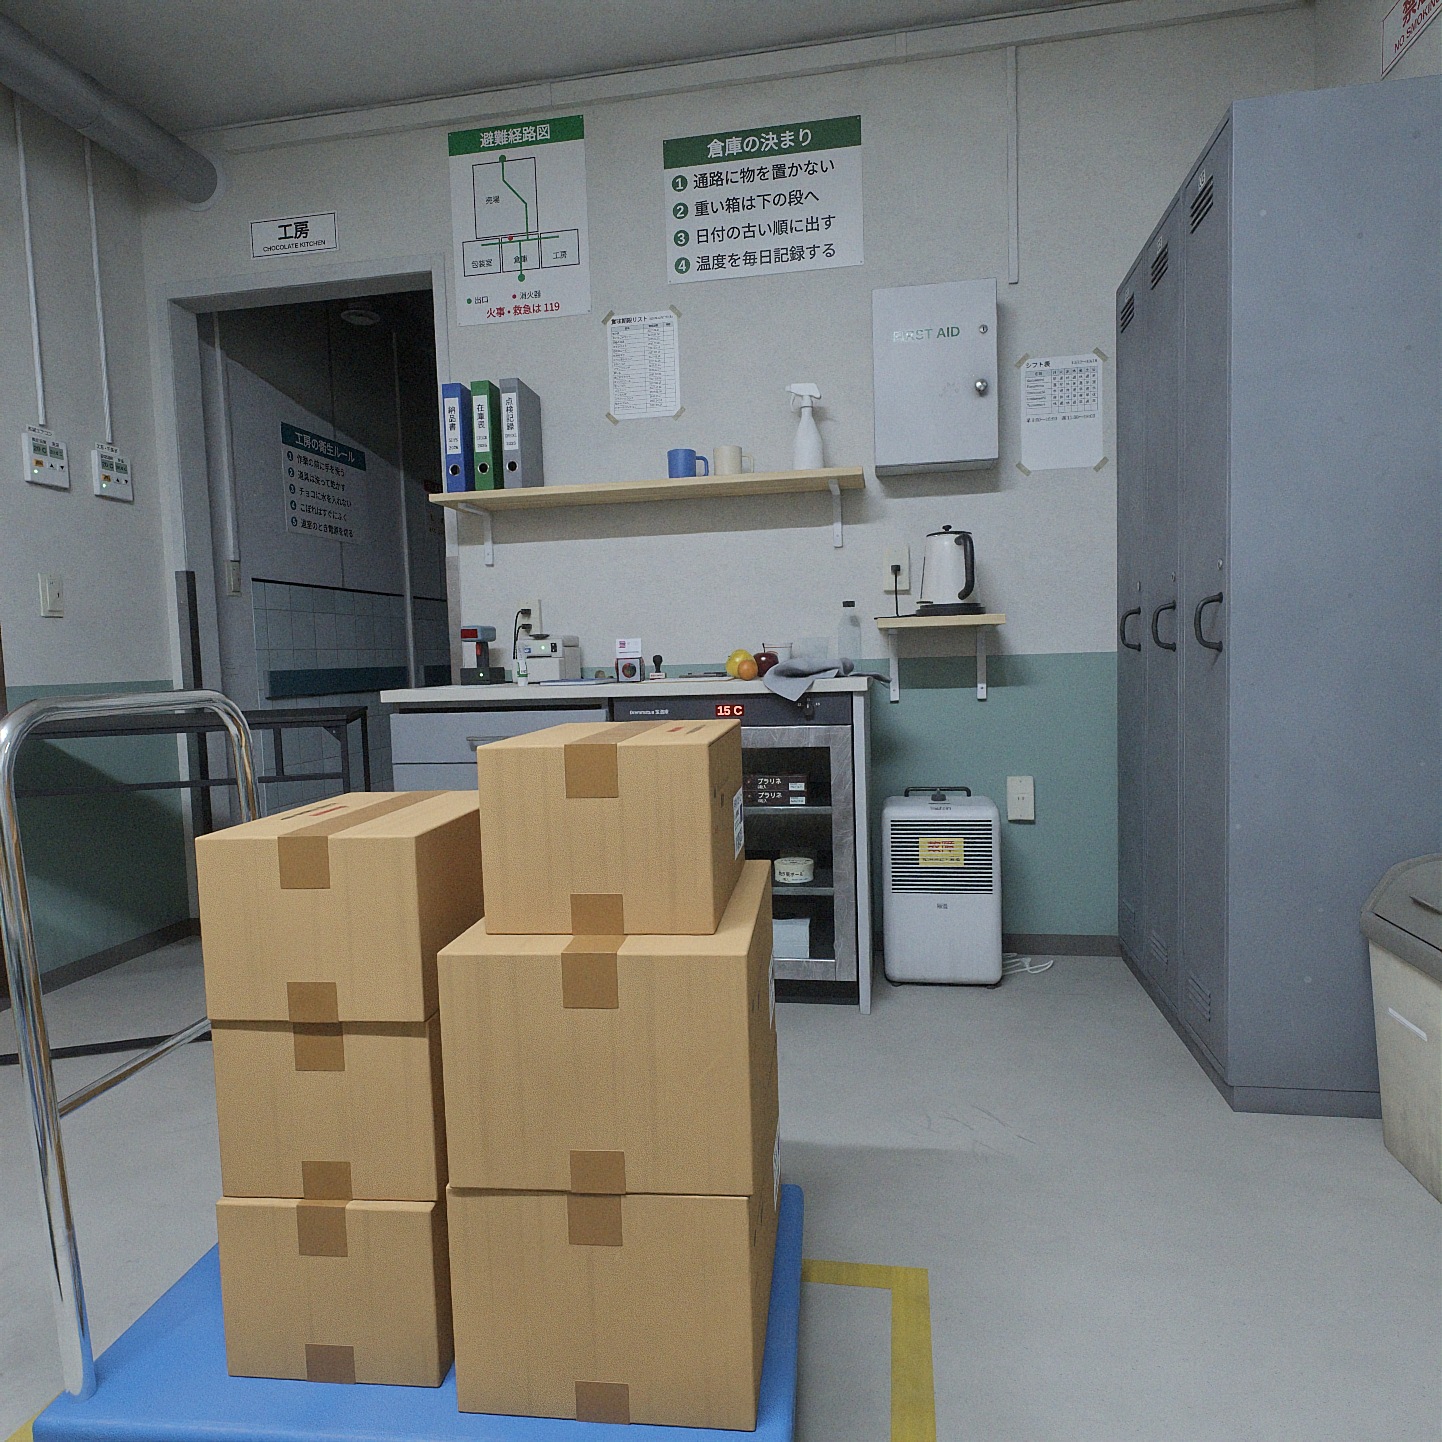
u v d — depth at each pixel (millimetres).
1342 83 2287
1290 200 1648
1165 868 2164
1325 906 1721
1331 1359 1161
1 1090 2036
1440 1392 1105
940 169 2608
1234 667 1718
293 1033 926
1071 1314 1253
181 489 3078
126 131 2629
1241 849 1738
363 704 4245
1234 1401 1101
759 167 2687
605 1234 864
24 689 2599
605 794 887
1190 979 1989
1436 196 1609
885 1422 1087
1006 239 2591
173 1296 1076
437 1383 926
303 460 3844
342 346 4138
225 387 3380
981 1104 1836
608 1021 848
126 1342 1004
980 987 2468
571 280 2804
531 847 899
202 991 2626
